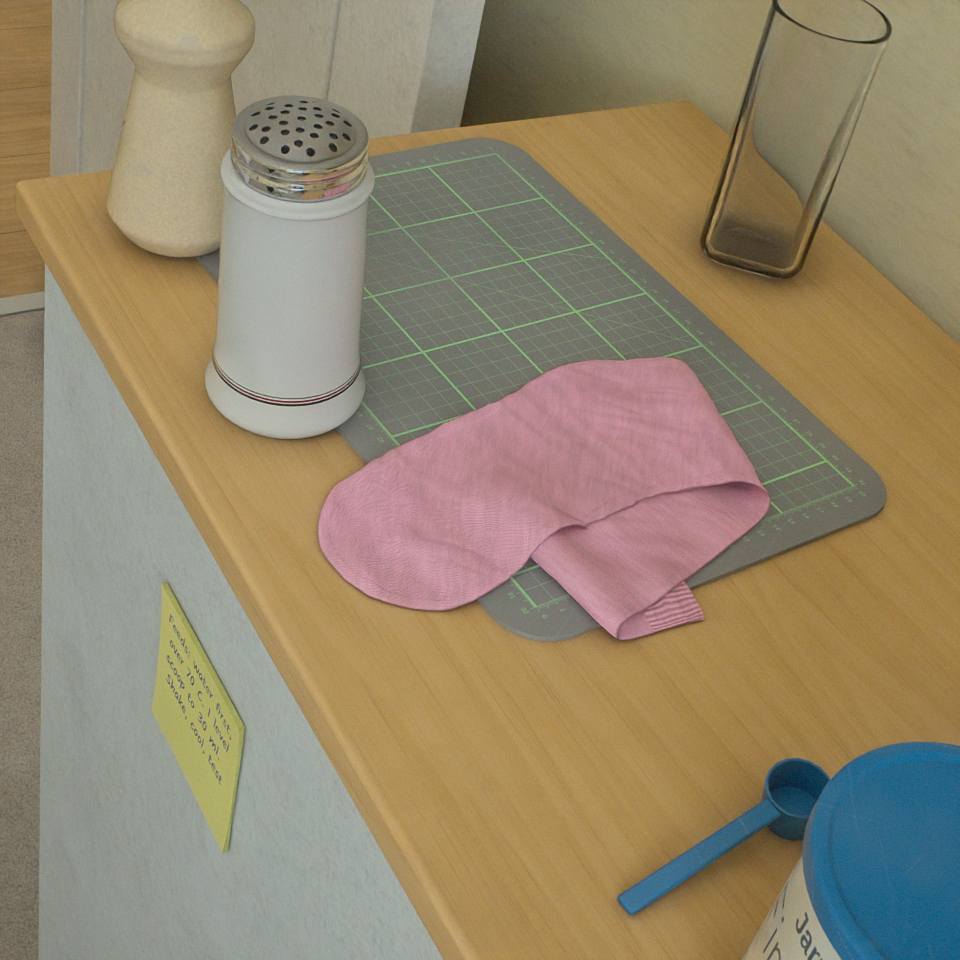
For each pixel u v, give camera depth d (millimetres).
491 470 747
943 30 914
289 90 1288
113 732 979
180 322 801
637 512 749
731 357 863
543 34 1259
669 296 896
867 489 800
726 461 775
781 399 843
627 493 754
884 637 727
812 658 709
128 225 821
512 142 996
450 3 1058
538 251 905
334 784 676
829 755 668
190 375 772
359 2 1146
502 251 898
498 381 809
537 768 634
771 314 907
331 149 702
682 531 747
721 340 873
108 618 933
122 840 1017
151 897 983
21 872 1529
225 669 768
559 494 743
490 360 821
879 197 984
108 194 832
